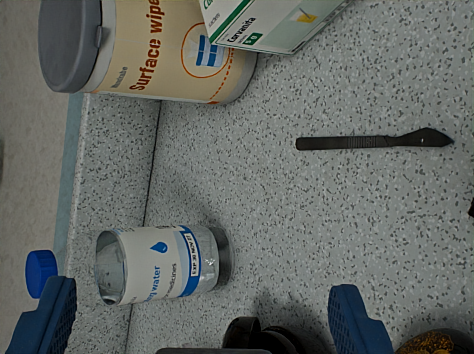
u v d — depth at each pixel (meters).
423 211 0.417
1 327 0.708
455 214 0.397
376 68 0.450
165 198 0.702
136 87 0.520
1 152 0.647
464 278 0.393
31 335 0.213
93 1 0.464
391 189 0.439
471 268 0.388
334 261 0.486
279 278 0.540
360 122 0.463
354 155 0.468
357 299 0.247
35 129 0.661
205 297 0.637
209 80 0.546
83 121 0.665
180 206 0.676
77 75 0.480
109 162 0.692
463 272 0.393
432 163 0.411
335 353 0.486
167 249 0.553
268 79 0.551
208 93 0.561
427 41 0.414
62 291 0.239
